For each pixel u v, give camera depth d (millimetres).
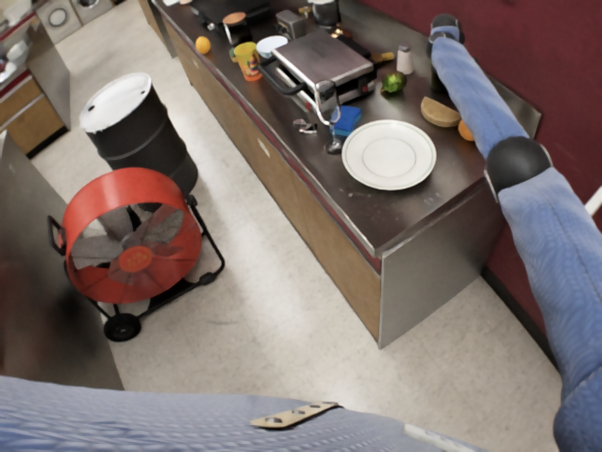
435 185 939
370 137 1054
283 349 1699
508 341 1502
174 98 2971
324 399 1537
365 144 1045
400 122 1048
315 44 1176
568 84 751
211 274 1928
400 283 1100
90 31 4760
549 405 1277
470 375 1463
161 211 1629
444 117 1028
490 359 1479
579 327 246
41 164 2937
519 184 479
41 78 2695
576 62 684
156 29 3392
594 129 740
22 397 111
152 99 1836
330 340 1685
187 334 1814
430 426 1378
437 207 904
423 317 1615
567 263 298
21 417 83
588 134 769
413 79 1187
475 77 636
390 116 1102
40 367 1102
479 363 1482
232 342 1757
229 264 1999
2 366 876
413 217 900
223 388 1634
